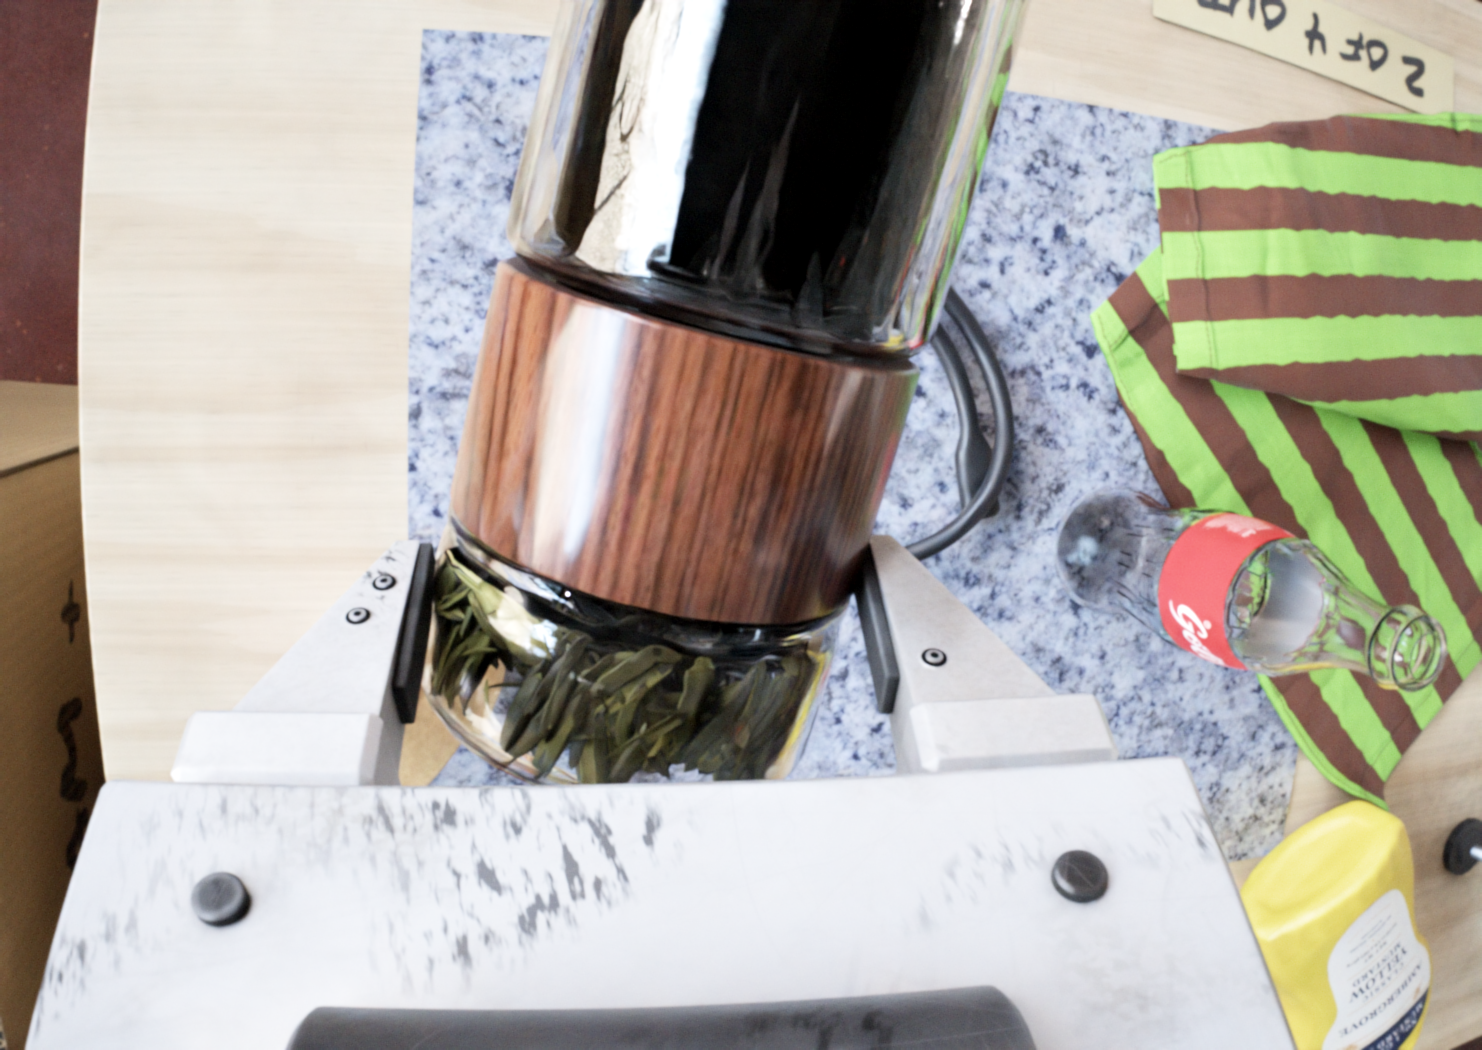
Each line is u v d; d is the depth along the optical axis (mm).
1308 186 445
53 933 430
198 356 344
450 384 367
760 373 139
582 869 112
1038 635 448
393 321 361
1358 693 507
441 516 373
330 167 347
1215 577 345
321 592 367
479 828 115
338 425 361
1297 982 466
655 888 111
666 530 144
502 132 359
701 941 107
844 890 112
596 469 142
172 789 114
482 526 153
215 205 338
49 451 439
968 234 412
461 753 387
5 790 377
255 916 104
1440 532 510
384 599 155
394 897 107
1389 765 522
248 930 102
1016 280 421
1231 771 491
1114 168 426
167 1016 94
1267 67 443
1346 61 454
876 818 119
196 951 100
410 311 360
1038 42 411
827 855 115
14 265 816
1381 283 461
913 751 141
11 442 448
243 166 338
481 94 355
